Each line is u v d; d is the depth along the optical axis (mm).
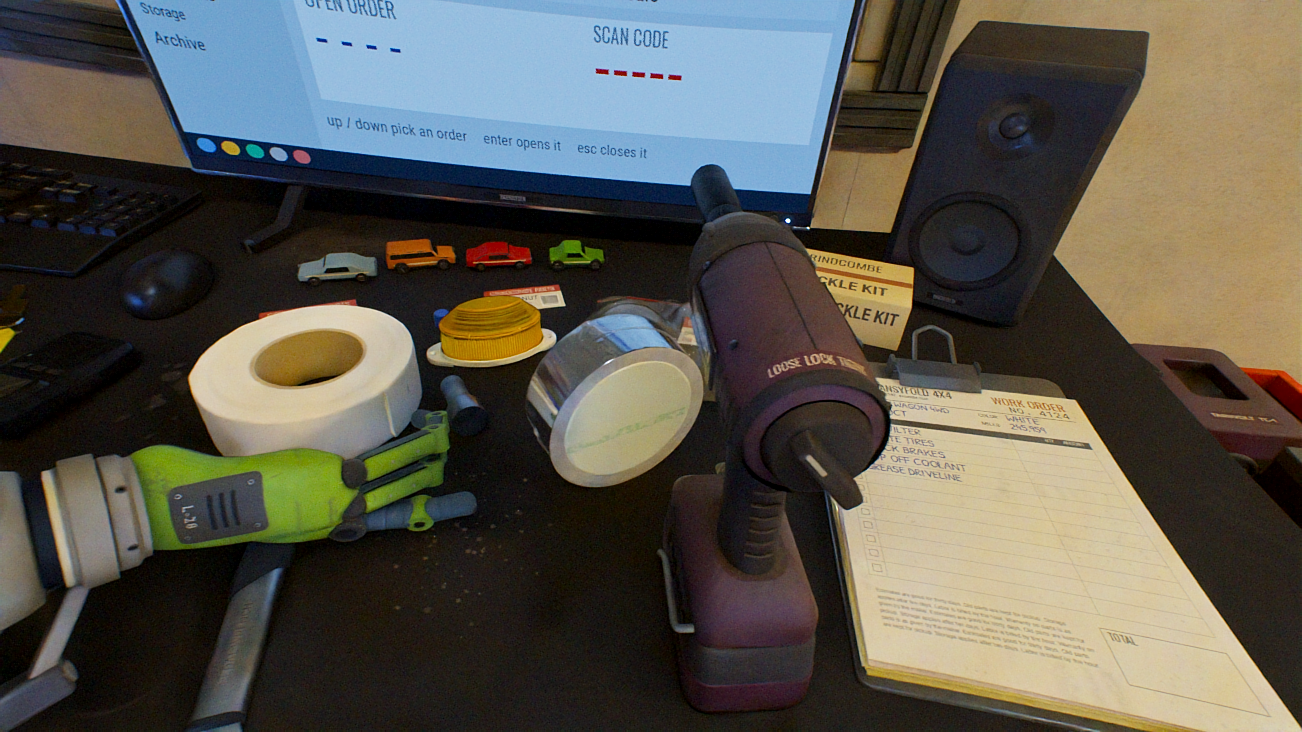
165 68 788
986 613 483
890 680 454
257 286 772
